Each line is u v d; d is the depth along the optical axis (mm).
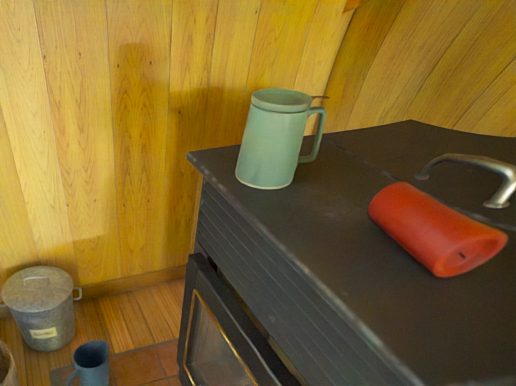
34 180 1203
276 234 507
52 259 1431
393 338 373
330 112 1278
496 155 652
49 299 1239
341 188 597
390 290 423
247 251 663
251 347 638
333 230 512
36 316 1242
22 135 1100
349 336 461
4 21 910
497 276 437
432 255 419
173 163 1305
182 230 1520
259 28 1087
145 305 1580
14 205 1240
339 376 501
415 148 703
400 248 480
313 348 538
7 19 909
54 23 940
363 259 465
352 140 740
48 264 1441
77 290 1560
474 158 553
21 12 908
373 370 429
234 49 1105
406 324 386
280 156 559
